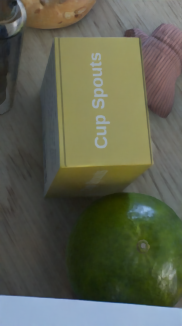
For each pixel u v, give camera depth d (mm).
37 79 453
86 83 350
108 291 351
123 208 367
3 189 424
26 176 429
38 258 413
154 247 355
